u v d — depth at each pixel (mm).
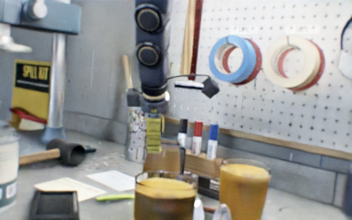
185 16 1032
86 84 1373
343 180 765
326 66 784
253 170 585
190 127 1055
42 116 1547
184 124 966
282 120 849
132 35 1210
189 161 936
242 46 847
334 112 774
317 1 795
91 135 1319
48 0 983
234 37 862
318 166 821
